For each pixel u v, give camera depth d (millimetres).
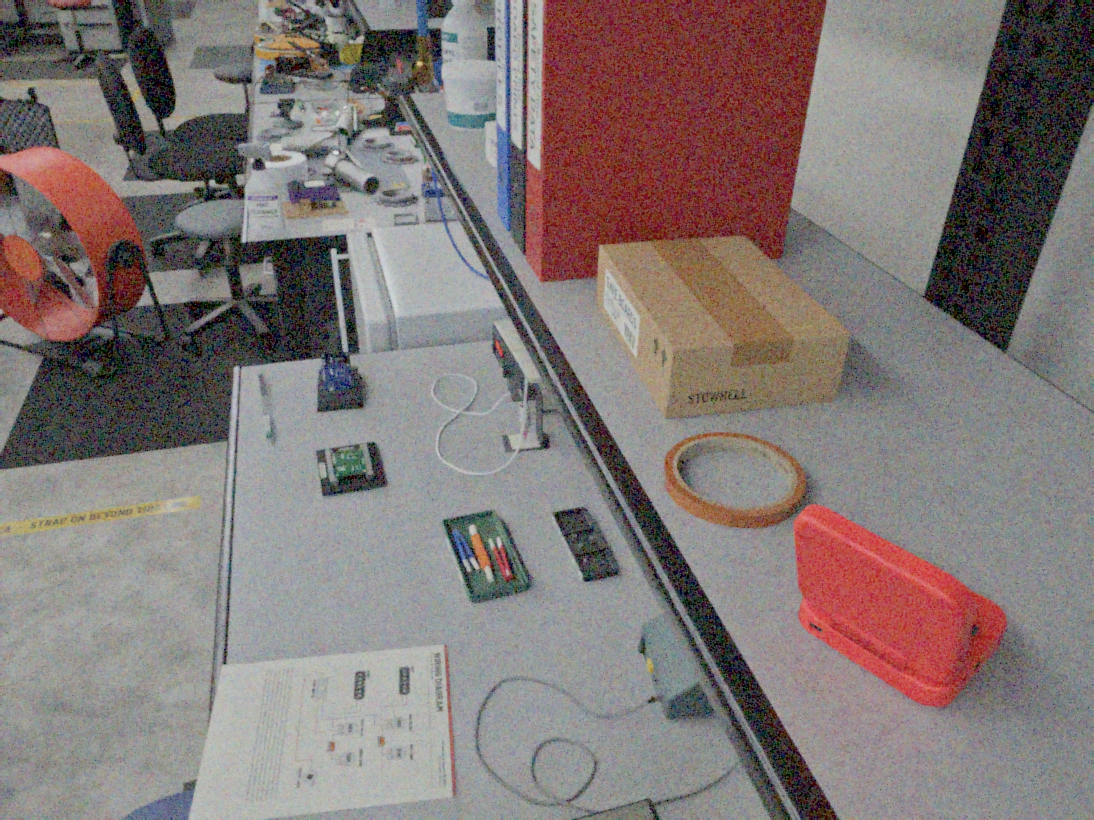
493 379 1678
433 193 2498
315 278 2677
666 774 959
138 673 2035
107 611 2198
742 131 821
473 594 1165
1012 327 800
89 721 1920
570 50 737
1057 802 385
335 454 1428
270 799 924
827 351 642
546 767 963
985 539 536
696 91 788
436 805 922
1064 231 840
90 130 5952
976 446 622
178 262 4063
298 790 933
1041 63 676
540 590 1196
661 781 951
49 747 1863
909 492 574
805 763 400
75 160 2986
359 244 2152
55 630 2142
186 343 3314
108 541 2421
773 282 711
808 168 1255
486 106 1290
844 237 1191
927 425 644
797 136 841
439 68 2798
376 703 1031
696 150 819
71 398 3041
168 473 2690
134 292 3156
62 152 2995
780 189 867
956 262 794
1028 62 688
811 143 1240
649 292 690
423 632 1128
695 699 1000
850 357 731
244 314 3380
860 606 416
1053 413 661
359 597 1179
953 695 420
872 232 1130
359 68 3608
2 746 1863
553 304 807
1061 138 701
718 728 1011
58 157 2967
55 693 1982
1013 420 652
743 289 698
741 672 444
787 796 388
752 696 432
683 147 813
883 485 580
